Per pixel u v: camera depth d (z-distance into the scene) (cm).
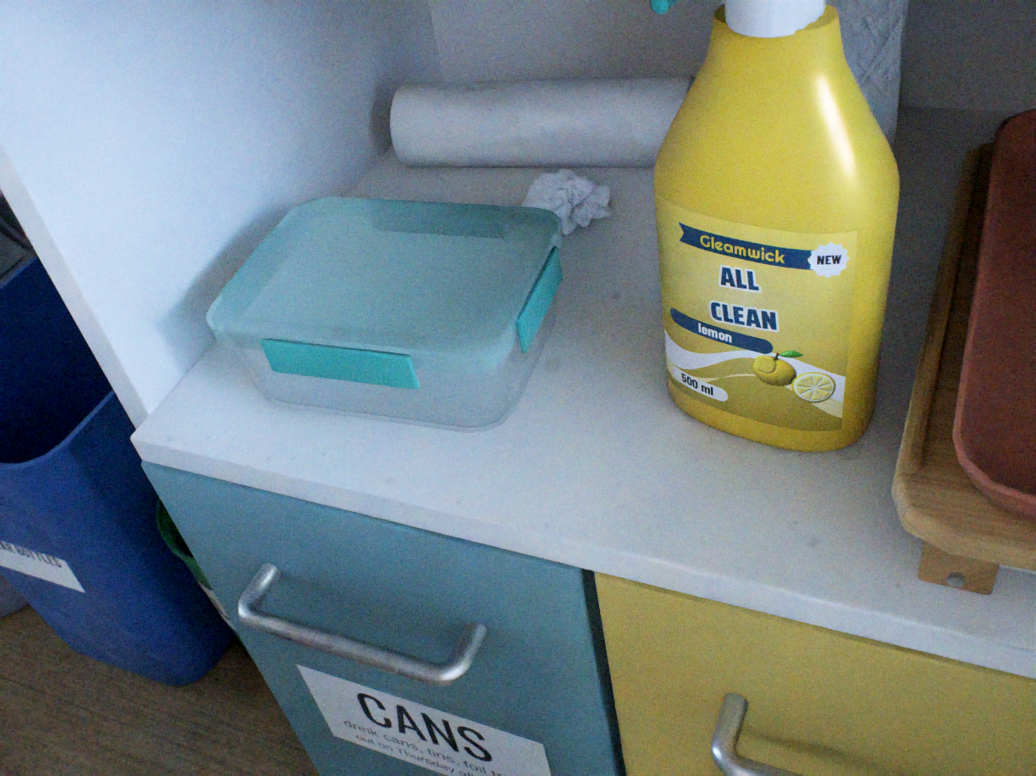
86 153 48.1
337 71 65.0
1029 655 36.7
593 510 44.6
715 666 45.6
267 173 60.4
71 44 46.3
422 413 51.1
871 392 43.4
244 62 57.0
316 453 50.3
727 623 43.0
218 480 53.1
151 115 51.4
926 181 58.2
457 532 46.7
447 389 52.1
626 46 69.6
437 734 63.5
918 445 37.7
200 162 55.1
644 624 45.6
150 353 54.1
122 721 104.7
